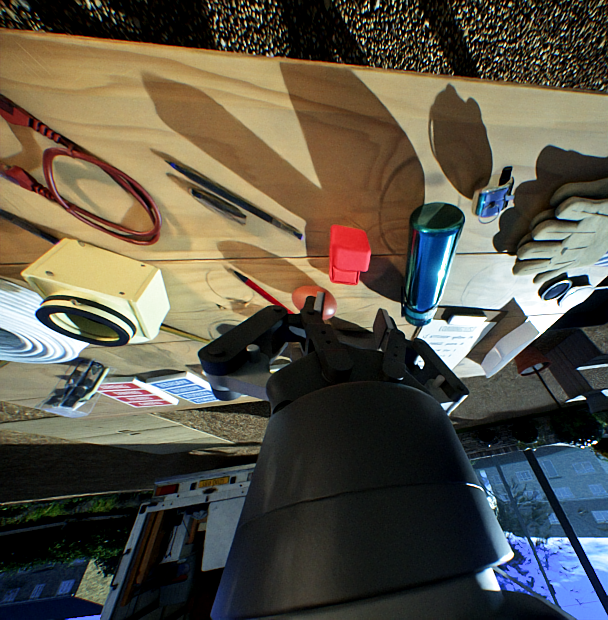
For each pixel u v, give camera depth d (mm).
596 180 278
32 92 162
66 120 175
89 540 7113
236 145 202
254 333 92
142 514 3329
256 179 225
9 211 216
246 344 85
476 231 313
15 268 260
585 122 227
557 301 486
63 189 209
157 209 229
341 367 83
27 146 183
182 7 464
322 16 496
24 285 279
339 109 192
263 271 314
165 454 3451
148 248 265
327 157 219
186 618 3901
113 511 7504
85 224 235
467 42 561
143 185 215
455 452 51
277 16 489
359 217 272
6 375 416
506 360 630
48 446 2415
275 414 63
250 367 86
